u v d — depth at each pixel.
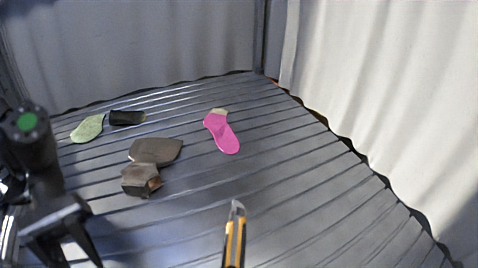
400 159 0.374
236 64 0.894
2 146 0.131
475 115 0.178
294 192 0.401
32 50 0.457
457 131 0.218
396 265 0.249
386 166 0.410
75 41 0.529
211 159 0.475
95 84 0.665
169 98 0.704
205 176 0.434
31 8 0.365
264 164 0.464
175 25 0.668
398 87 0.347
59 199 0.168
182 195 0.404
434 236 0.265
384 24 0.327
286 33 0.648
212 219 0.354
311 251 0.299
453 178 0.243
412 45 0.283
